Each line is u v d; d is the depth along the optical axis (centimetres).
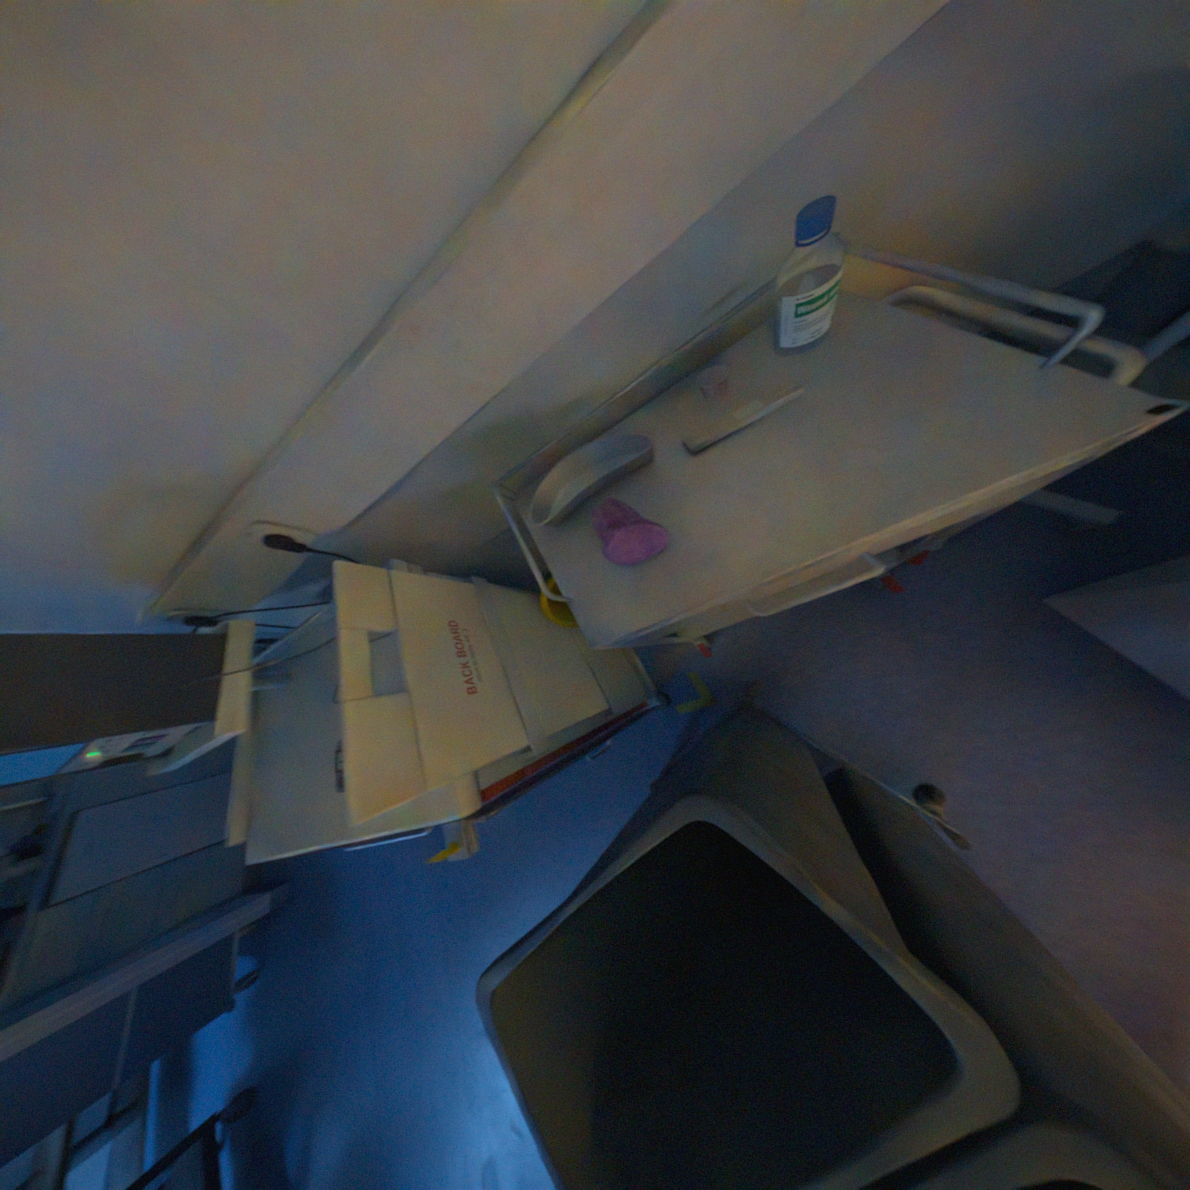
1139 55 36.2
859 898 31.5
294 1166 147.2
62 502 43.5
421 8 21.9
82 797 189.6
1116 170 47.4
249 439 43.6
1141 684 70.9
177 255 28.0
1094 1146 18.9
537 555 102.7
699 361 55.0
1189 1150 22.5
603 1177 31.6
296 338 35.6
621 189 29.5
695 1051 39.1
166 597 59.7
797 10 23.8
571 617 84.2
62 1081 140.9
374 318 36.1
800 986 36.0
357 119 24.9
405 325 33.7
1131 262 63.2
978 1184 20.4
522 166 27.5
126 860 186.0
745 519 39.0
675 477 45.3
